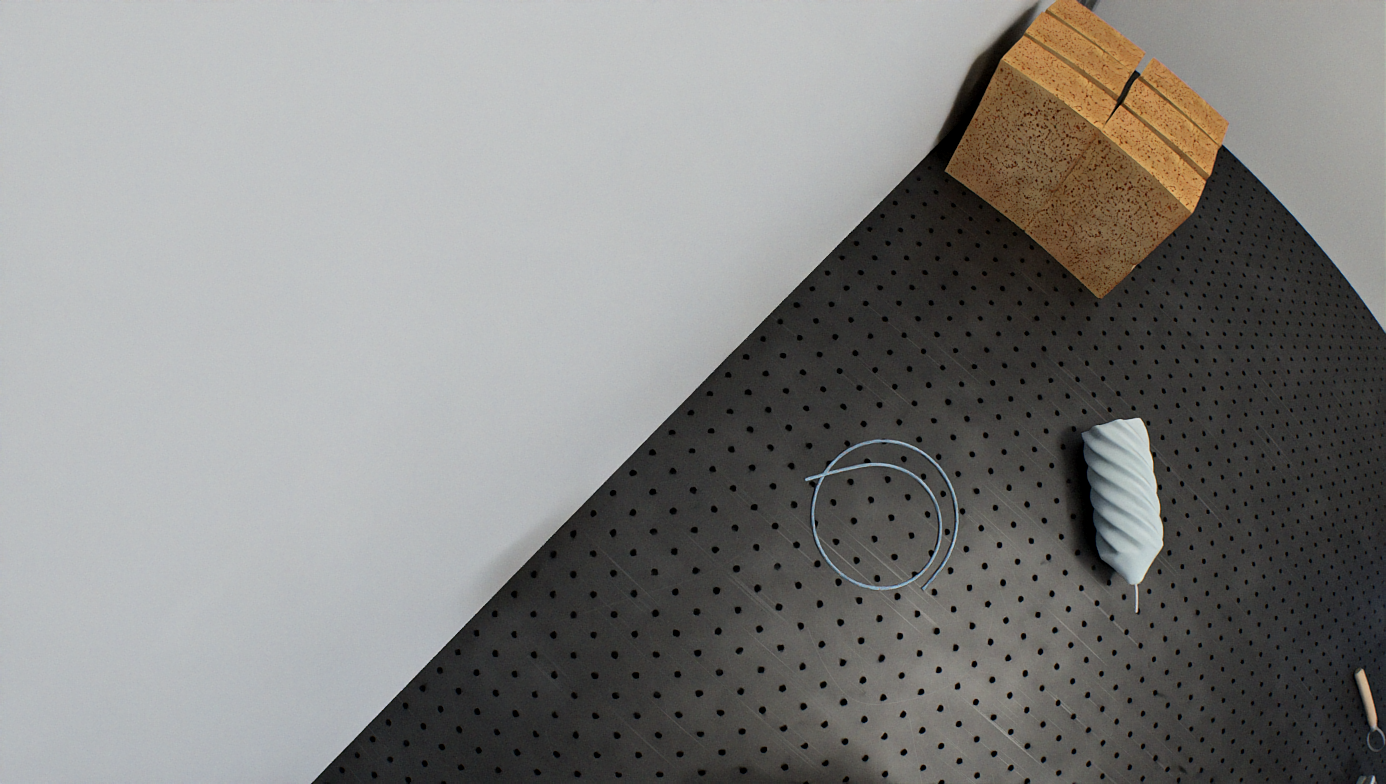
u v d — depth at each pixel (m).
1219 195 0.689
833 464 0.566
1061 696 0.494
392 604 0.357
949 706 0.496
